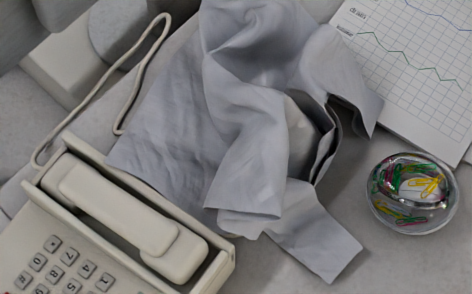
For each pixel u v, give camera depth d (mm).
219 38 805
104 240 703
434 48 850
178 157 778
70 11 846
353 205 785
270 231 770
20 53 885
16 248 732
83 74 1033
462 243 766
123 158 742
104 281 701
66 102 1072
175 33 873
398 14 869
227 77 735
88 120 828
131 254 716
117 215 695
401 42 853
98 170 756
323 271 740
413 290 747
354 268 757
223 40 808
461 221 776
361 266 758
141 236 682
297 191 732
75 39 1057
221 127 756
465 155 801
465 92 826
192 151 795
